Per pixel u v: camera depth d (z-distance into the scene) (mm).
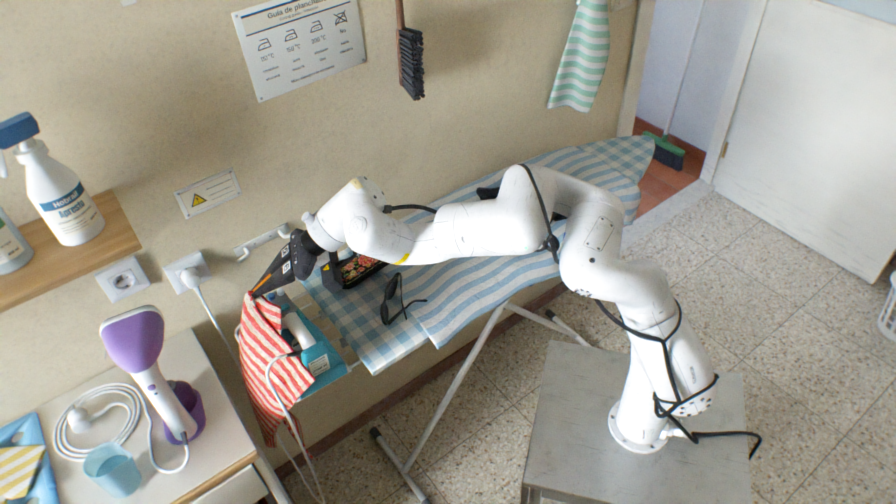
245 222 1361
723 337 2317
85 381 1326
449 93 1530
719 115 2772
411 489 1953
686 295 2480
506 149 1794
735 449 1177
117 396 1280
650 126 3293
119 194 1145
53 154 1034
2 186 1011
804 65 2299
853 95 2193
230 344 1536
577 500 1151
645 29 1870
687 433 1027
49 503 1108
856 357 2215
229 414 1234
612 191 1628
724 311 2408
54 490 1126
